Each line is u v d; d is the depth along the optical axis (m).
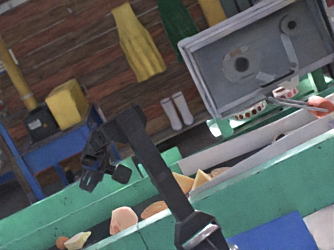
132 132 1.032
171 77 5.438
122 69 5.384
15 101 5.372
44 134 3.965
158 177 1.032
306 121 1.644
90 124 4.015
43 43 5.270
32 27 5.229
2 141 5.425
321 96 1.716
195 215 1.041
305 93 1.763
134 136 1.032
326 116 1.486
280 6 1.454
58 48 5.291
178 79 5.448
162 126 5.542
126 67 5.382
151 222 1.391
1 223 2.033
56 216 2.043
